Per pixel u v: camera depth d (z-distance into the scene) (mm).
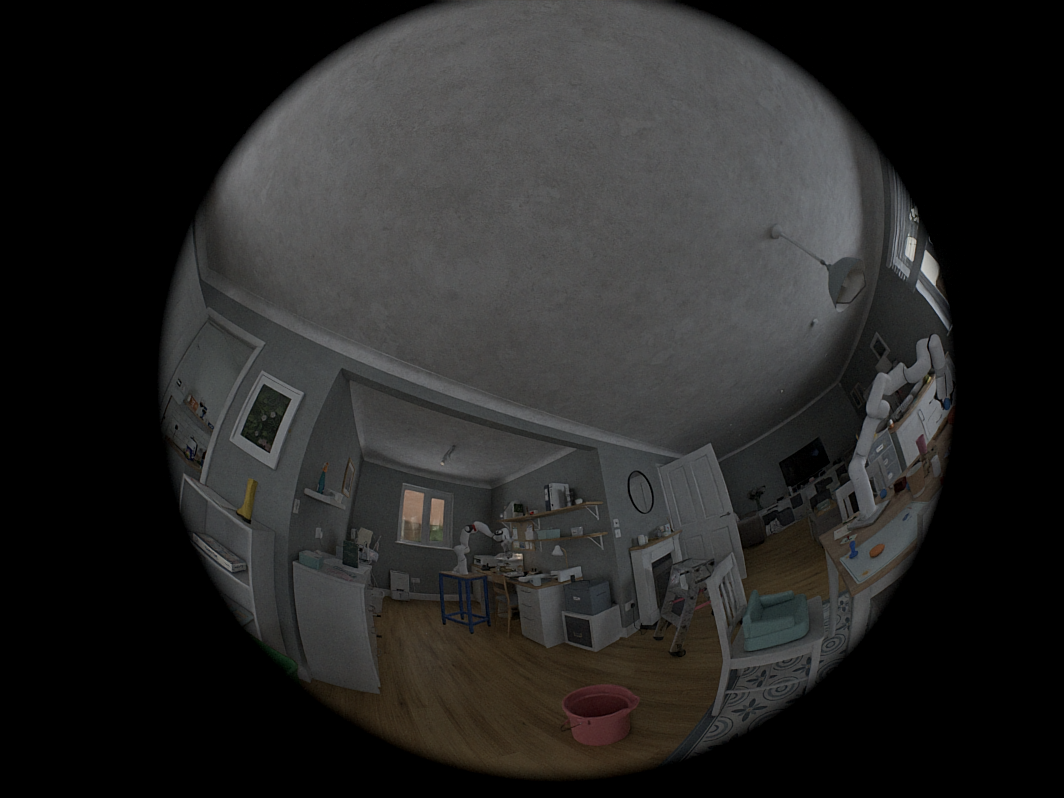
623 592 1525
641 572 1665
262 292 596
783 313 1349
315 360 991
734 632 599
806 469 3167
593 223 905
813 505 1917
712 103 296
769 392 2558
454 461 3112
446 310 1198
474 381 1723
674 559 2064
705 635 755
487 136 525
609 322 1401
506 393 1885
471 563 3070
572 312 1320
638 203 818
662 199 790
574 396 2015
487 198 759
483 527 2295
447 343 1393
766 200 653
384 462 3105
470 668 676
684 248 998
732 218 808
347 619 362
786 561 1164
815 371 2318
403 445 2605
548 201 807
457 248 925
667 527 2320
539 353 1562
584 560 2009
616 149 608
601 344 1549
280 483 510
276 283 631
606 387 1956
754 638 229
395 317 1160
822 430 3099
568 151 621
